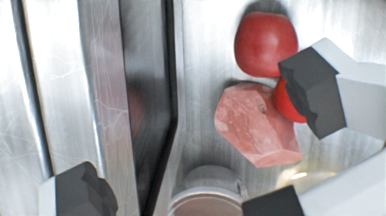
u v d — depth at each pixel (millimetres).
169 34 411
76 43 178
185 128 515
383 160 69
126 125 243
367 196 65
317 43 111
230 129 482
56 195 107
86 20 177
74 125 196
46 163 210
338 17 467
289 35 425
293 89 117
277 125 478
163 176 367
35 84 196
